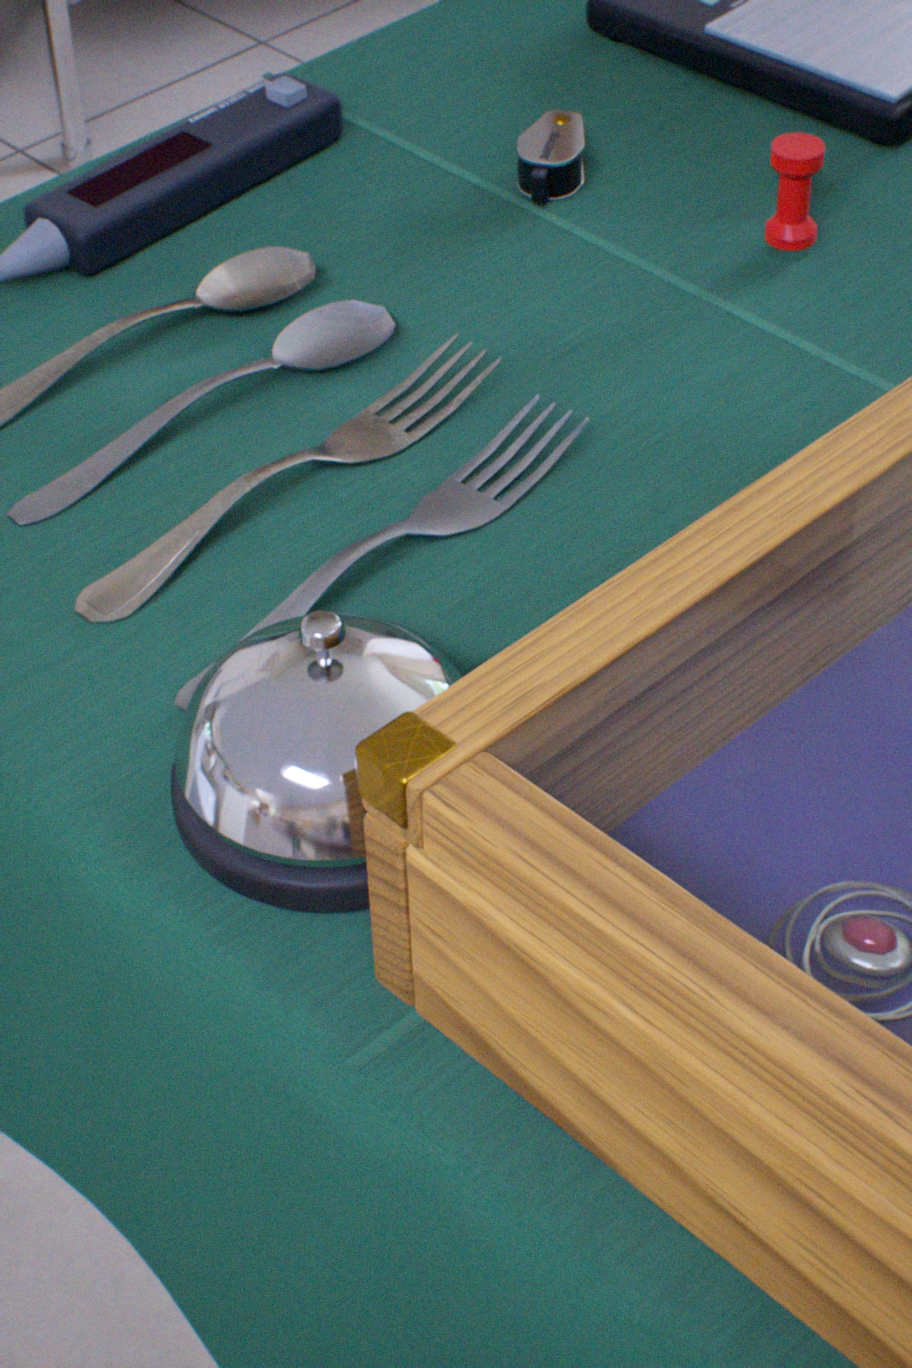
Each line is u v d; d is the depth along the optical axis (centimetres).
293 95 82.8
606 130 85.2
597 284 77.4
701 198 81.4
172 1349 131.3
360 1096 53.0
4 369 74.5
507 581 65.9
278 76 84.8
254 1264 62.4
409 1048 53.4
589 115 86.1
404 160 84.0
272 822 55.0
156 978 58.6
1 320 76.7
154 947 57.8
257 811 55.1
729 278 77.5
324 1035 53.9
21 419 72.4
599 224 80.3
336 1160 55.4
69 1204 138.9
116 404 72.9
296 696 55.3
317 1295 60.3
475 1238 52.0
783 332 75.0
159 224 79.5
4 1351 131.5
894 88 82.7
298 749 54.8
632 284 77.4
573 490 69.0
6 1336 132.2
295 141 82.9
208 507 67.1
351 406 72.5
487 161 83.8
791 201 76.9
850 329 75.0
